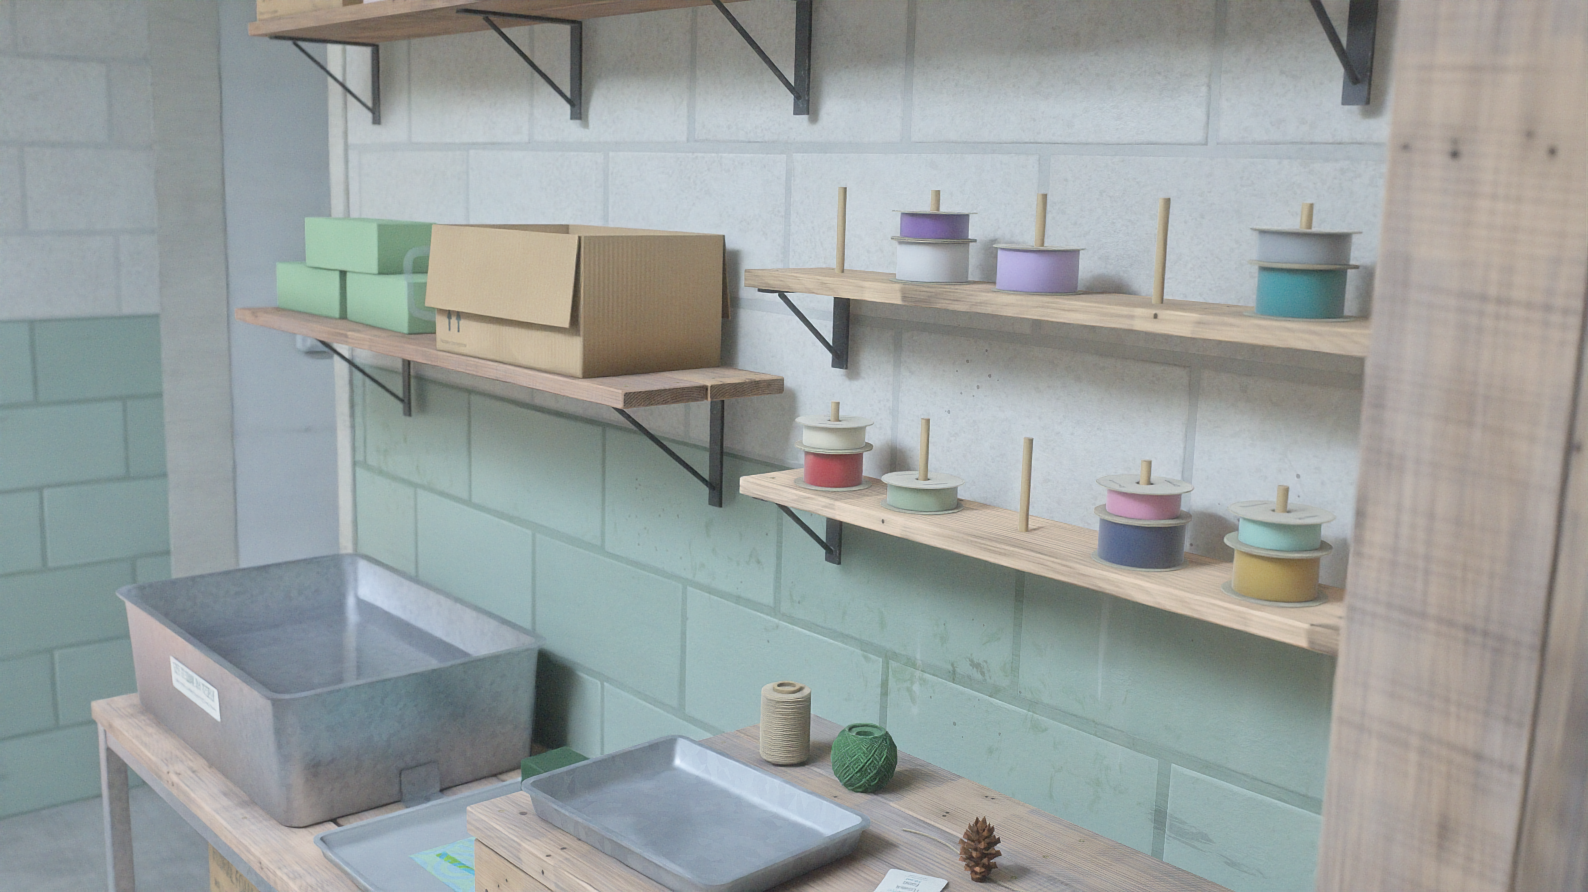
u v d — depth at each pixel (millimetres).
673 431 2061
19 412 3405
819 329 1815
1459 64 714
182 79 3525
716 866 1428
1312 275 1193
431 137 2497
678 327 1854
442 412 2561
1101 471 1513
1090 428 1518
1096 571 1340
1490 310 714
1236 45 1350
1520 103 694
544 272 1780
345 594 2713
